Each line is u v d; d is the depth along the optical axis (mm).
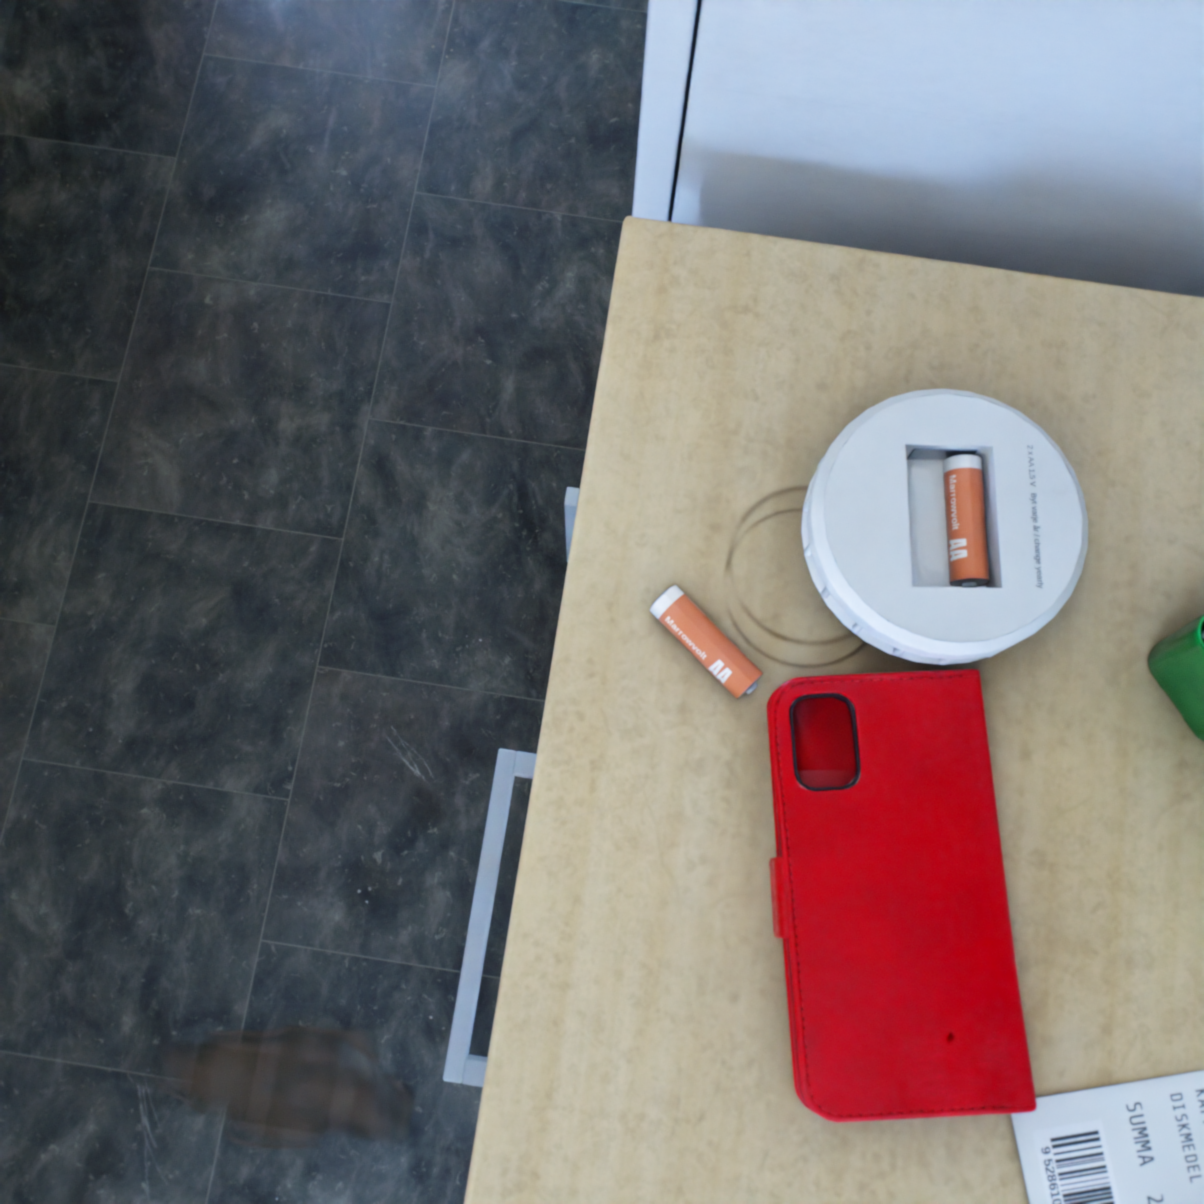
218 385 1443
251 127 1521
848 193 544
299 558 1396
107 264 1477
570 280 1479
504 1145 425
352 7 1561
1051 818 453
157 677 1363
